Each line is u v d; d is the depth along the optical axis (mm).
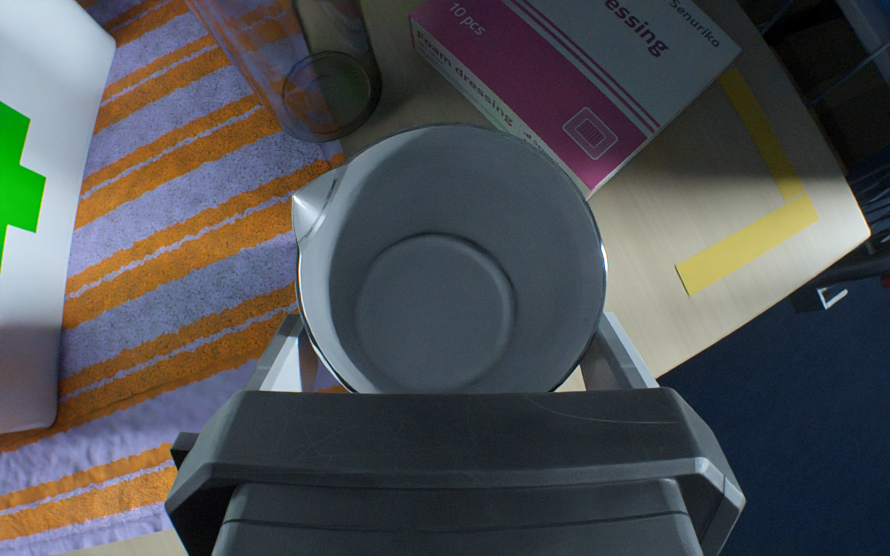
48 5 243
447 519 88
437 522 87
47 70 258
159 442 293
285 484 94
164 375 298
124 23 329
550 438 101
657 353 297
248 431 102
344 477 94
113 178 314
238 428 103
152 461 292
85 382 298
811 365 1127
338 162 310
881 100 807
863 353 1125
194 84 320
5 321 247
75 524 287
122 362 299
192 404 295
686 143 312
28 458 293
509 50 280
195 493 96
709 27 281
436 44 287
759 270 301
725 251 303
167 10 329
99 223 310
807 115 313
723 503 98
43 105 261
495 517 88
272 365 144
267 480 93
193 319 301
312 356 177
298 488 93
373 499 91
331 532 85
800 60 821
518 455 97
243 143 314
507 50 280
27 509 288
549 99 276
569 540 83
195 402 296
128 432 294
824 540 1069
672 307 300
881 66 310
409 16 285
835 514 1076
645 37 280
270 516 87
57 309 297
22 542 285
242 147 313
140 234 309
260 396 112
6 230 244
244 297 302
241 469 94
